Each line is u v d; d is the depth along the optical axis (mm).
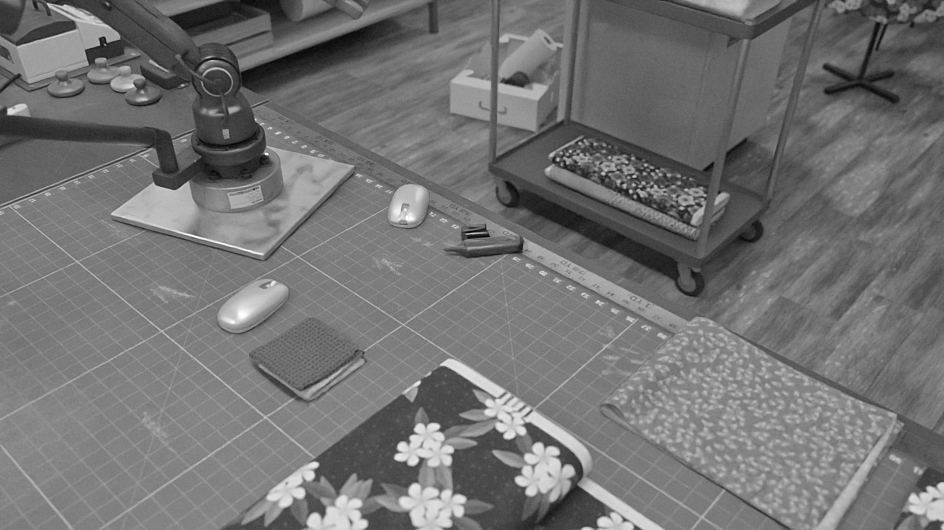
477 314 1150
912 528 861
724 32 2118
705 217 2419
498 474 869
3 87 1691
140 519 885
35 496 909
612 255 2806
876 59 4082
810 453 952
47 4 1715
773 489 912
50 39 1700
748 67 3013
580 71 3140
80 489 916
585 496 908
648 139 3068
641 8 2249
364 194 1393
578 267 1235
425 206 1337
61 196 1383
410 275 1219
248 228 1289
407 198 1334
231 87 1239
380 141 3425
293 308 1159
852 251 2829
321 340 1079
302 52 4137
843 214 3007
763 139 3448
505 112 3614
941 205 3055
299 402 1018
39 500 905
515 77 3674
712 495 912
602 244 2856
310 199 1355
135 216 1314
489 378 1052
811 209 3033
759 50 3023
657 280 2699
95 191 1396
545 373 1059
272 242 1260
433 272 1225
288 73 3942
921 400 2286
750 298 2628
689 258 2526
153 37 1167
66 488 917
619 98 3074
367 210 1355
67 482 923
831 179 3198
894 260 2790
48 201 1371
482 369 1064
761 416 996
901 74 3946
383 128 3514
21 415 1001
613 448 963
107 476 930
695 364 1056
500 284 1203
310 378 1020
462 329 1125
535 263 1244
